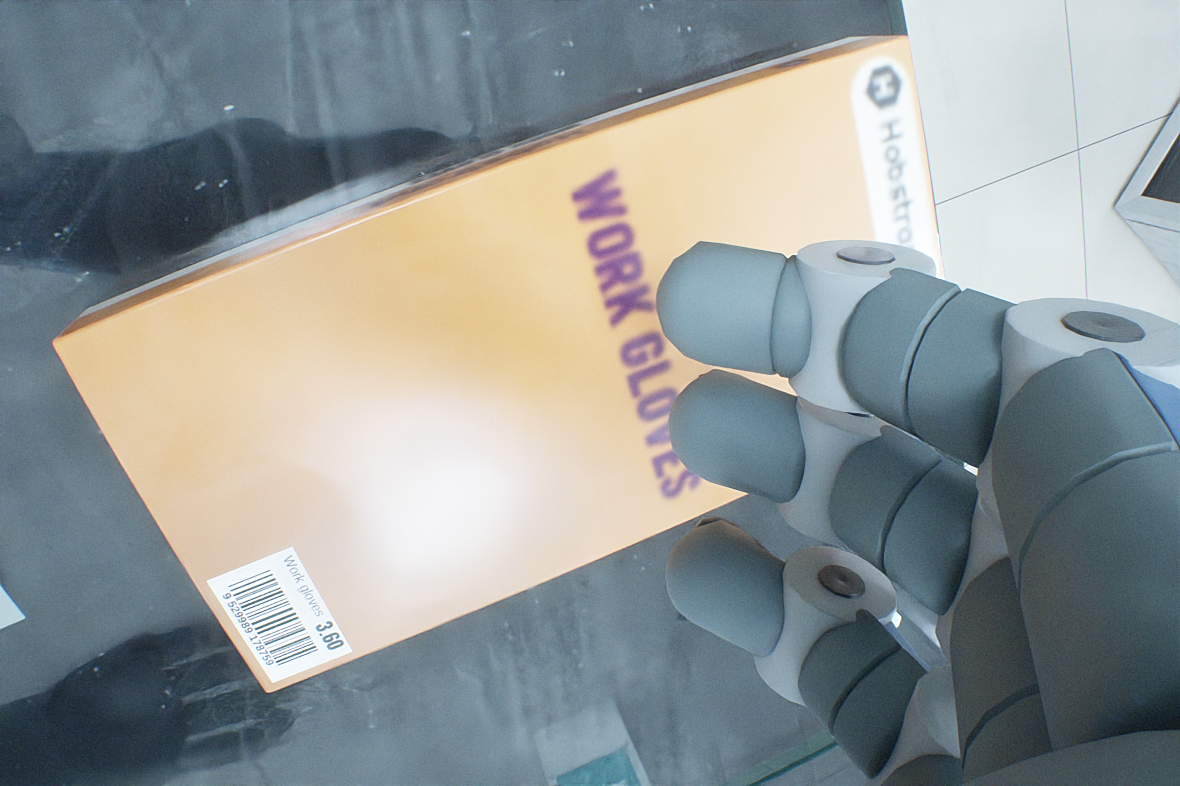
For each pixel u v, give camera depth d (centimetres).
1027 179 151.5
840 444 15.2
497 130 23.5
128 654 26.0
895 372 12.0
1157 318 10.4
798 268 13.8
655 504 24.7
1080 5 141.2
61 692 25.7
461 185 19.8
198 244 22.2
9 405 22.2
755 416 16.2
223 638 26.7
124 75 20.1
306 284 19.6
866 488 14.5
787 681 16.6
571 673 31.3
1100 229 161.3
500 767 32.1
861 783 39.3
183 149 21.2
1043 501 7.8
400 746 30.4
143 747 27.4
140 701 26.7
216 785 28.8
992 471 10.0
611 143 20.5
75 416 22.8
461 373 21.5
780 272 14.0
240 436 20.5
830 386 13.7
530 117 23.6
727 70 24.7
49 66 19.5
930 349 11.5
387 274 20.1
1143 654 5.4
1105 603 6.0
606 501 24.2
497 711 31.0
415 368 21.1
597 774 33.8
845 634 15.4
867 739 14.2
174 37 20.2
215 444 20.3
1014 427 9.3
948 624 13.3
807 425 15.7
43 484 23.2
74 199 20.8
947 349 11.3
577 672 31.4
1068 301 11.1
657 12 23.5
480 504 23.1
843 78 21.5
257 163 21.9
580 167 20.5
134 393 19.3
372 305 20.3
